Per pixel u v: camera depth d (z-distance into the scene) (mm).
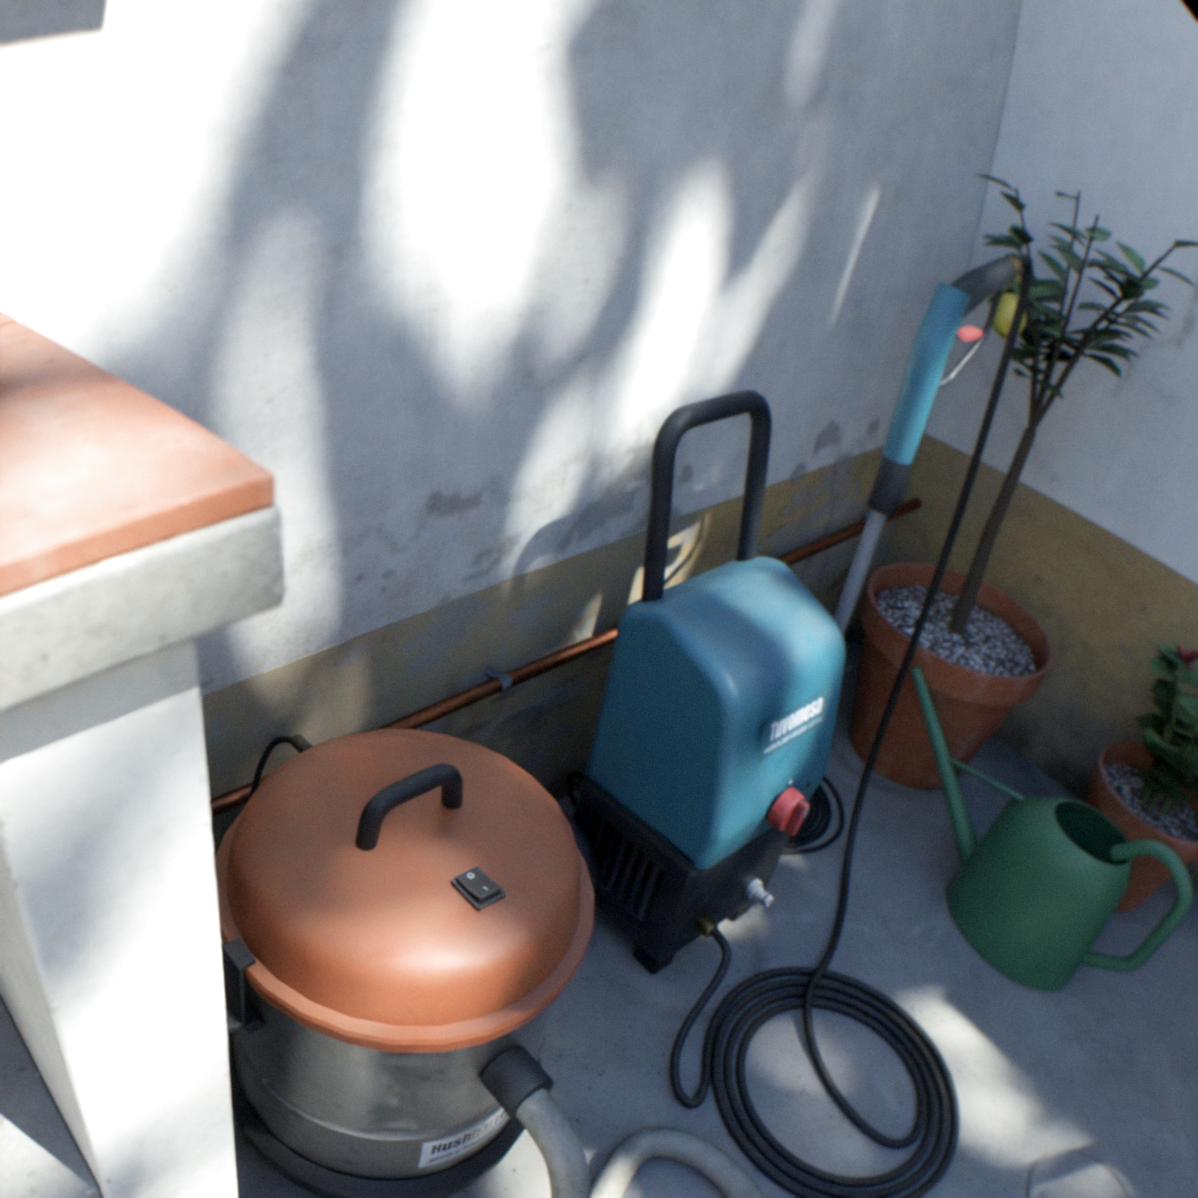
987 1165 917
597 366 938
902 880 1220
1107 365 871
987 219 1052
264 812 860
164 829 421
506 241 799
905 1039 1040
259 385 793
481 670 1148
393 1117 856
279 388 803
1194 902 1094
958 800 1153
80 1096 517
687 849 1023
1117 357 966
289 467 858
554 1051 1124
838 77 816
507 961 738
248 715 1021
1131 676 1122
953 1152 929
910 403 794
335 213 720
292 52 621
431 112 692
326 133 673
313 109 656
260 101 638
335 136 677
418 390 864
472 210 766
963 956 1116
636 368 963
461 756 871
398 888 774
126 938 453
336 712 1078
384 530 951
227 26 592
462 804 830
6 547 286
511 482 986
